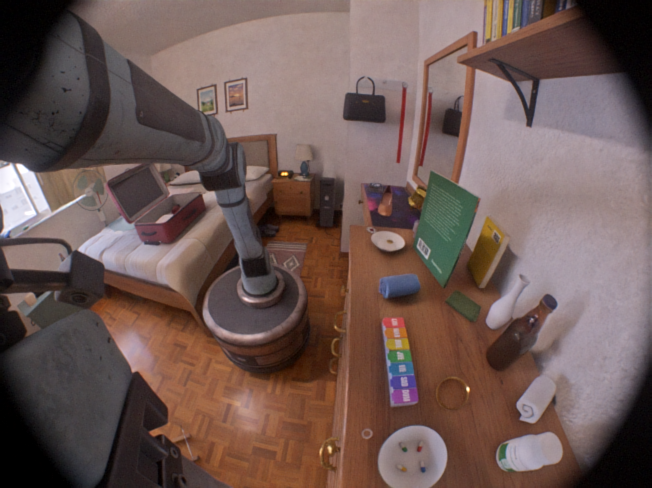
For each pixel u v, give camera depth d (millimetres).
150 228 1075
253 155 2411
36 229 820
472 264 552
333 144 2348
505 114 422
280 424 854
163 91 120
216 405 893
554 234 299
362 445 224
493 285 502
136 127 91
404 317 437
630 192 116
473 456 173
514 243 448
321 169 2540
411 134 1387
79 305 65
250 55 1751
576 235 235
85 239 1403
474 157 645
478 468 154
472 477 146
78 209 1281
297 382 1079
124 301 1416
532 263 371
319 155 2441
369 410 274
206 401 901
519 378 263
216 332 878
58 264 1064
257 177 2194
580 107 175
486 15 223
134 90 78
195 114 204
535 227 364
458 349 354
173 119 141
